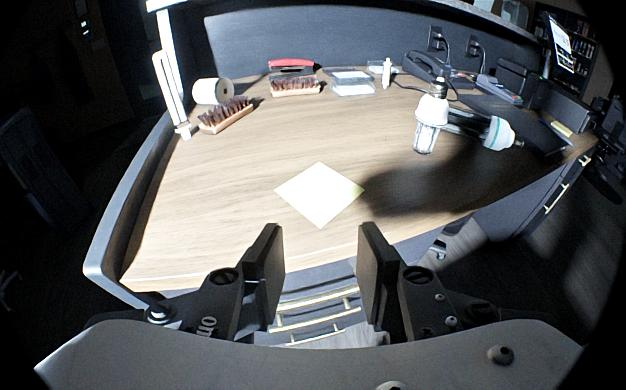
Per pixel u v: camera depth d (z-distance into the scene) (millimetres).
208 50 572
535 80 414
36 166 743
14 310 492
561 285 609
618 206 797
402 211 221
